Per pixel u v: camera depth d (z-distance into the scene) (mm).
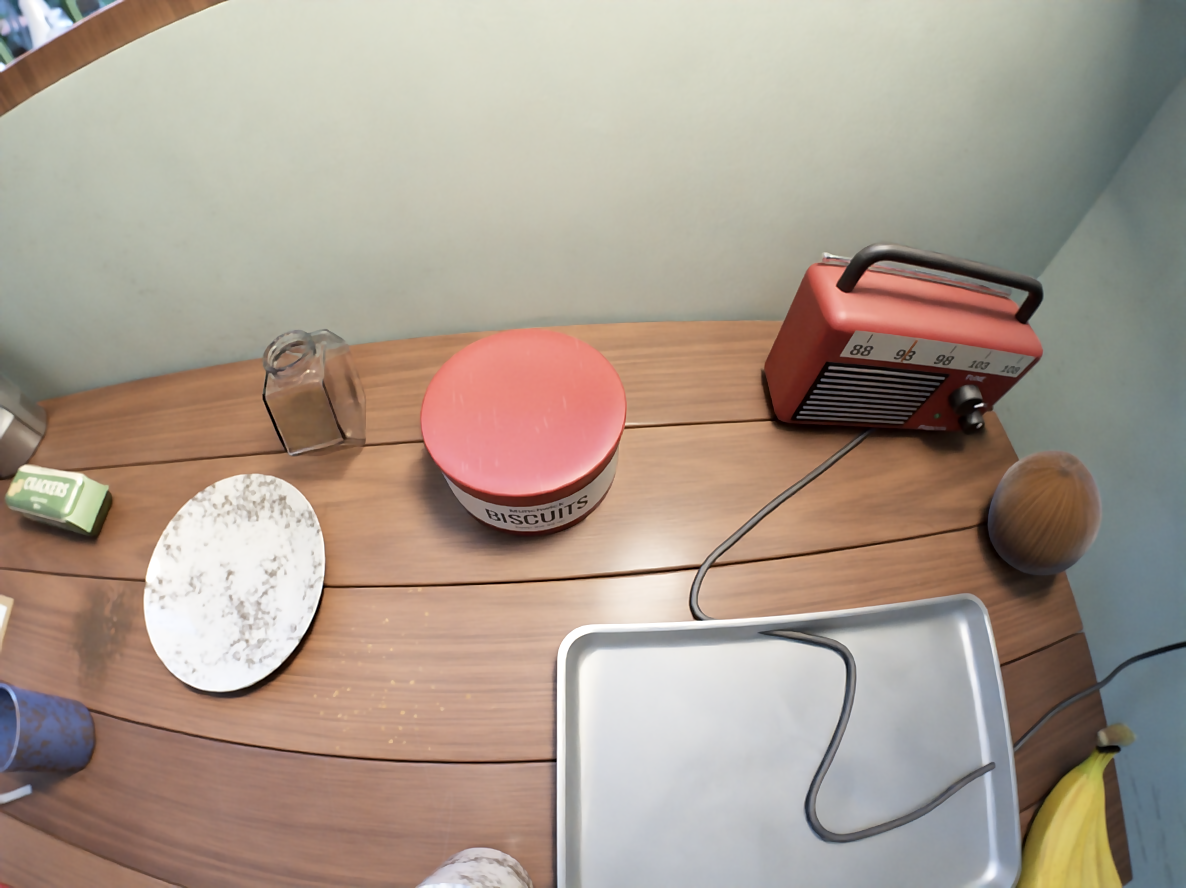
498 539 382
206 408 452
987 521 383
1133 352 322
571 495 333
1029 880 192
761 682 320
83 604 330
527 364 364
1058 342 430
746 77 282
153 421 444
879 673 317
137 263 348
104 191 272
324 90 262
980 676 302
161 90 221
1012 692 298
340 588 358
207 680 294
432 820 272
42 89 186
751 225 407
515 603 355
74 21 171
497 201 372
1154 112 217
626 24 248
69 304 361
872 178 354
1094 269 355
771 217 398
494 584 363
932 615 336
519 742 303
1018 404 512
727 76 282
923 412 393
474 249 415
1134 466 333
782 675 322
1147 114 222
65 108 197
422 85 275
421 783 285
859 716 302
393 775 287
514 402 346
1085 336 387
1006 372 329
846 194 371
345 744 295
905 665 319
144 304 394
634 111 308
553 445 328
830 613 323
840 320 310
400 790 281
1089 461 398
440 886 186
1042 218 364
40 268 309
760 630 330
